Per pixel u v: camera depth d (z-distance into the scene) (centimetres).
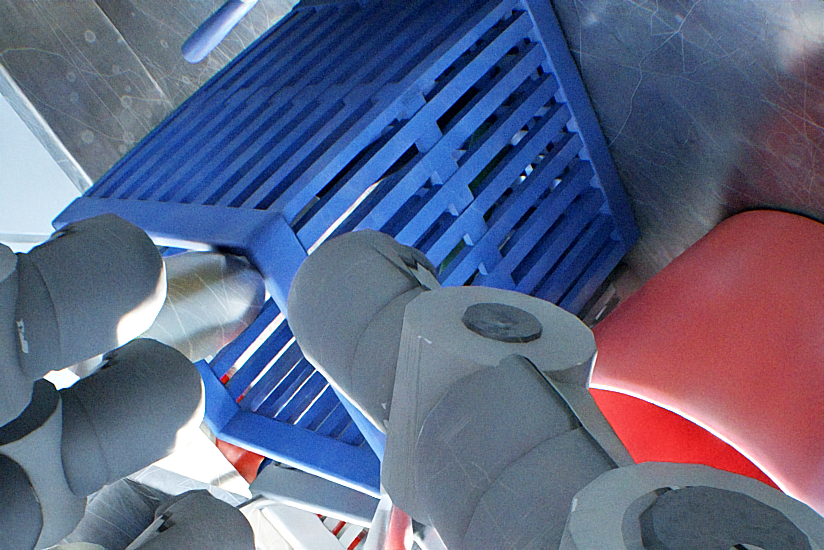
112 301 10.7
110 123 47.6
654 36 29.0
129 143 48.5
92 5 45.4
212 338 23.9
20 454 11.5
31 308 10.1
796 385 27.2
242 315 24.6
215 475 58.1
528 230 32.6
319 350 11.2
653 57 29.8
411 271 11.1
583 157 33.8
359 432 36.0
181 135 32.5
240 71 34.3
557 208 33.3
